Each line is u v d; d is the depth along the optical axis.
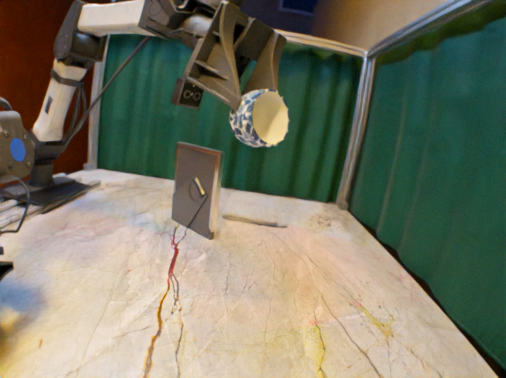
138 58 0.839
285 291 0.386
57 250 0.367
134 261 0.396
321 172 0.938
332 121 0.888
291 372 0.235
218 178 0.488
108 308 0.280
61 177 0.637
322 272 0.456
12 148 0.183
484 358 0.274
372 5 0.974
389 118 0.694
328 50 0.799
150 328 0.267
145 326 0.268
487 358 0.268
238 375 0.225
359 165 0.883
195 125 0.902
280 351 0.265
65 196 0.545
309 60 0.831
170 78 0.866
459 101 0.395
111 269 0.360
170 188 0.833
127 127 0.911
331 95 0.859
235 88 0.256
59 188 0.578
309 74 0.846
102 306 0.280
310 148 0.917
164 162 0.940
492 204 0.296
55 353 0.191
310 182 0.939
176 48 0.837
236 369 0.232
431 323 0.319
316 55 0.832
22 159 0.198
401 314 0.344
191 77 0.281
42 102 2.652
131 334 0.250
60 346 0.202
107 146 0.920
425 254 0.459
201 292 0.354
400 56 0.636
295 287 0.400
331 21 1.798
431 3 0.533
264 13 4.233
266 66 0.317
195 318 0.299
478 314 0.280
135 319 0.275
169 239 0.495
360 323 0.322
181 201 0.557
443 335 0.290
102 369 0.195
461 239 0.357
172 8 0.307
